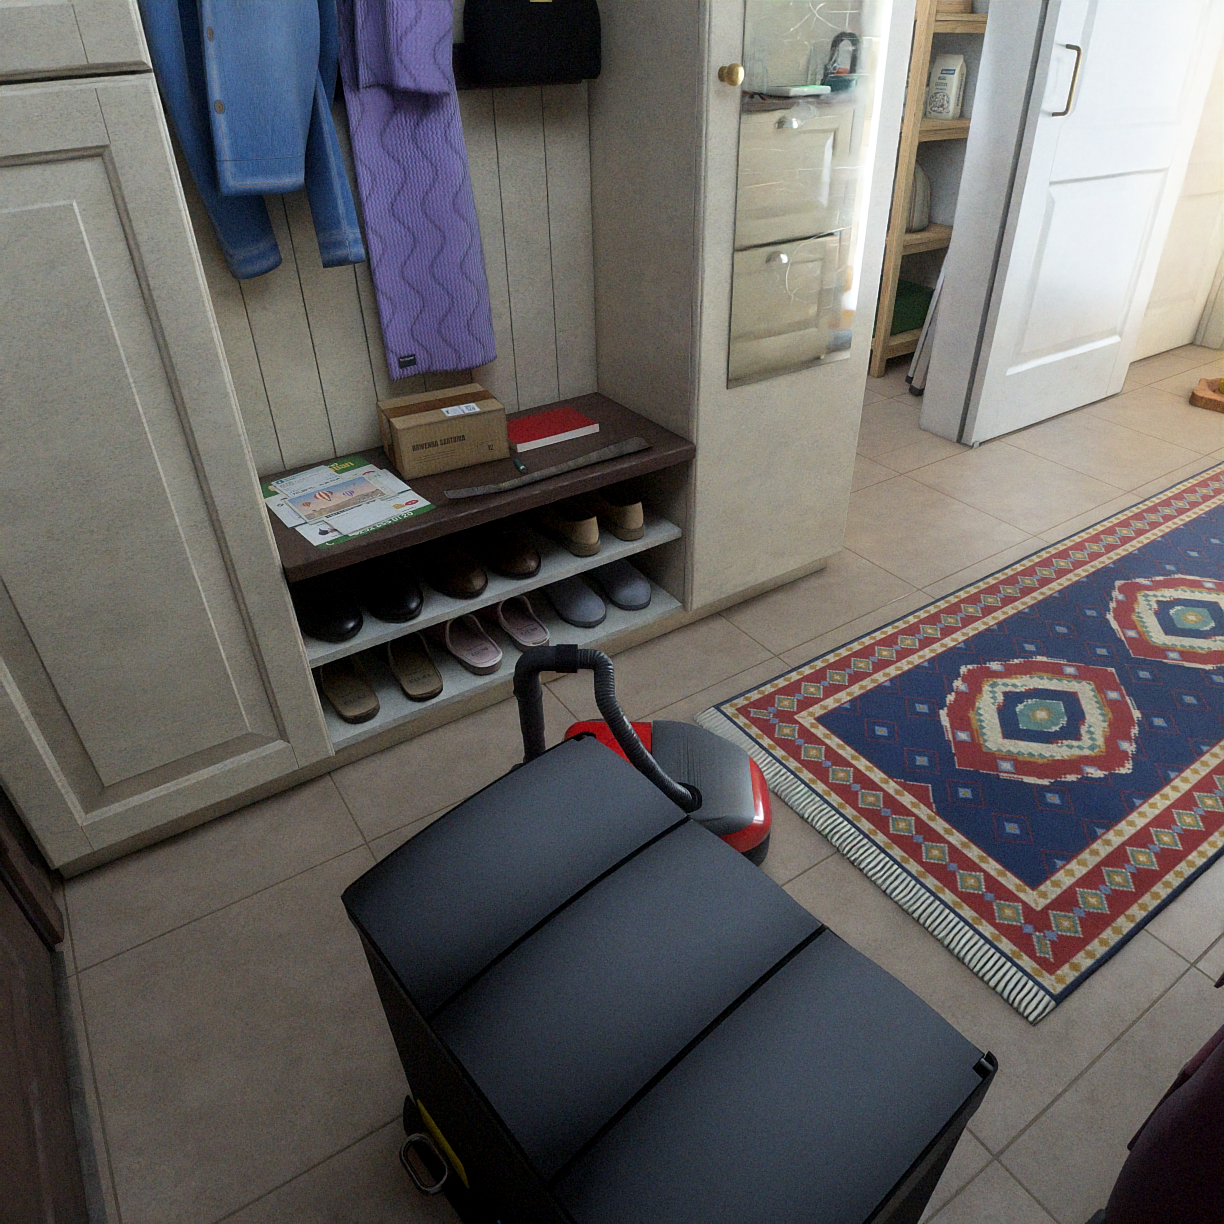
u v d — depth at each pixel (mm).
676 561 1844
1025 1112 1068
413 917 771
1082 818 1458
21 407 1013
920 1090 616
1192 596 2011
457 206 1447
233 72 1135
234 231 1277
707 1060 647
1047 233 2453
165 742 1327
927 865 1386
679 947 717
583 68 1432
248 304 1413
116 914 1339
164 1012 1202
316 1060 1144
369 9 1253
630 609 1855
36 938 1232
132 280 1022
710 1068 641
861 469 2624
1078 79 2225
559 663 1230
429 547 1621
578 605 1803
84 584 1150
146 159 965
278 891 1375
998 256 2462
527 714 1290
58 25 864
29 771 1225
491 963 738
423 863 815
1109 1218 854
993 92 2280
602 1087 641
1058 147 2301
